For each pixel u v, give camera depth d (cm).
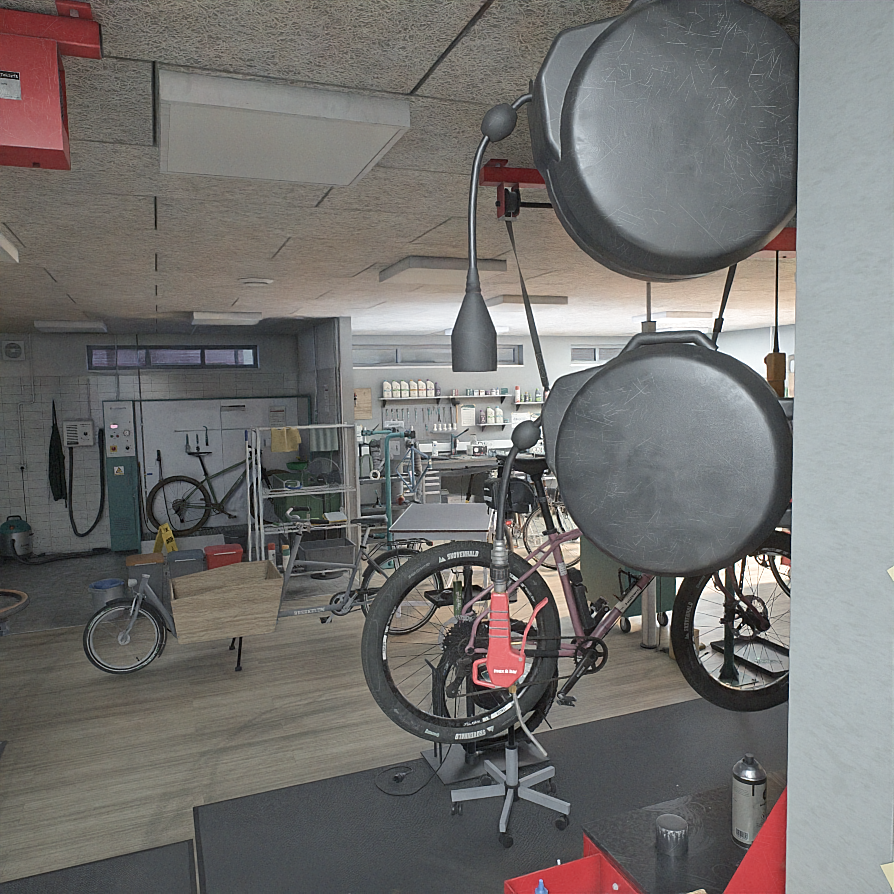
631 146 73.5
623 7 144.7
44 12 141.5
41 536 869.8
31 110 138.9
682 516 84.9
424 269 417.4
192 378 918.5
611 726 401.2
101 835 313.9
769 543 279.2
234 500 945.9
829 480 69.6
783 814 84.2
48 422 864.1
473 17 149.3
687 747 376.2
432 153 232.1
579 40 74.6
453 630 252.2
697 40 72.8
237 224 324.0
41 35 139.5
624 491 87.9
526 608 619.5
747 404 80.8
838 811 70.7
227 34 151.9
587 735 391.6
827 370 69.2
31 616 628.2
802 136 70.5
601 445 88.8
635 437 86.7
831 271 68.2
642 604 522.9
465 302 80.1
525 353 1084.6
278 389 957.7
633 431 86.8
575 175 74.5
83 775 363.8
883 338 63.7
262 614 490.9
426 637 553.3
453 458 985.9
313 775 358.7
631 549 88.2
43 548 871.5
